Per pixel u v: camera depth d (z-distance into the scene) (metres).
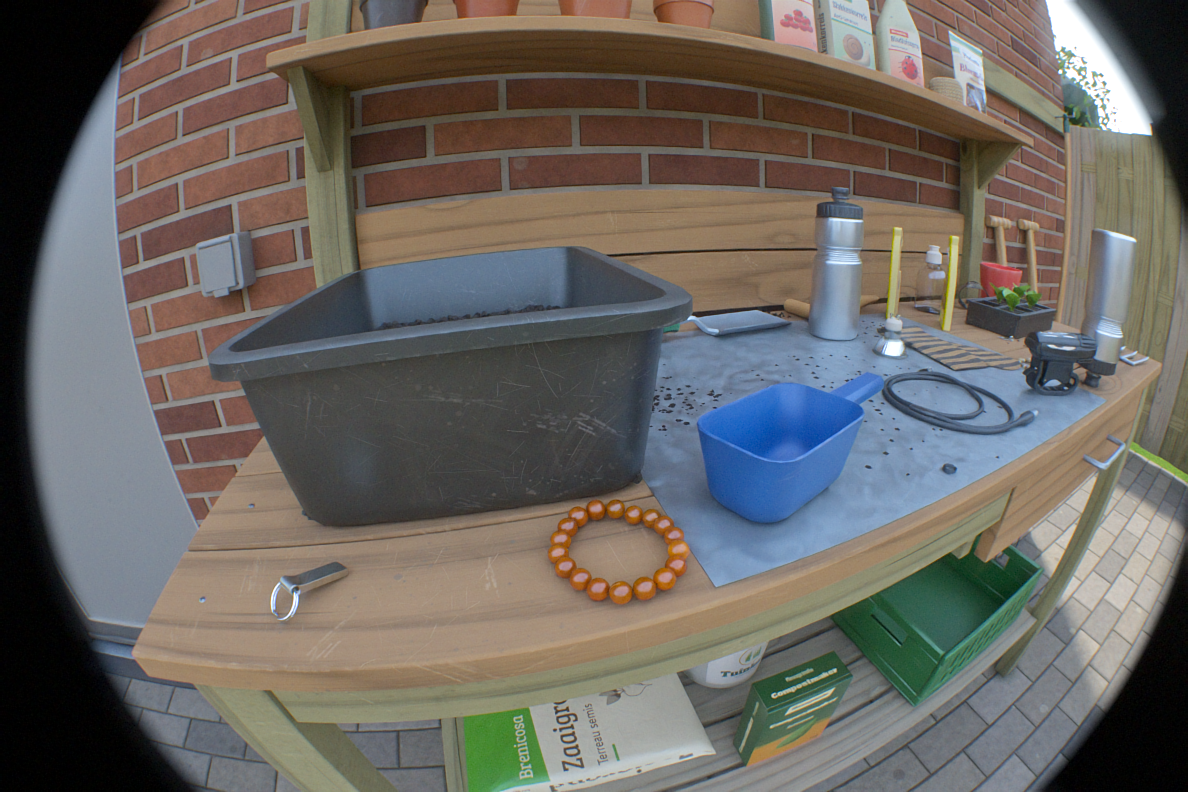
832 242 0.581
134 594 0.775
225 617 0.183
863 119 0.796
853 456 0.341
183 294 0.557
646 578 0.223
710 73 0.629
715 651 0.273
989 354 0.544
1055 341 0.389
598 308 0.246
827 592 0.288
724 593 0.226
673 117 0.708
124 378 0.650
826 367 0.527
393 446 0.255
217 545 0.238
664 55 0.544
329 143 0.516
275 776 0.626
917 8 0.738
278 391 0.222
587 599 0.227
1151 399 1.455
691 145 0.728
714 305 0.792
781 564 0.241
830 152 0.801
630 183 0.724
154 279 0.524
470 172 0.649
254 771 0.614
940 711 0.783
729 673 0.750
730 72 0.616
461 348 0.227
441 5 0.512
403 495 0.271
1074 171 1.723
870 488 0.299
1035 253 1.049
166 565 0.795
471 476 0.277
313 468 0.247
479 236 0.650
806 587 0.239
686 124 0.713
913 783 0.627
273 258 0.596
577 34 0.454
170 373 0.581
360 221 0.590
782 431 0.347
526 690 0.239
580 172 0.696
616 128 0.687
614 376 0.273
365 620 0.203
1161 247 1.254
